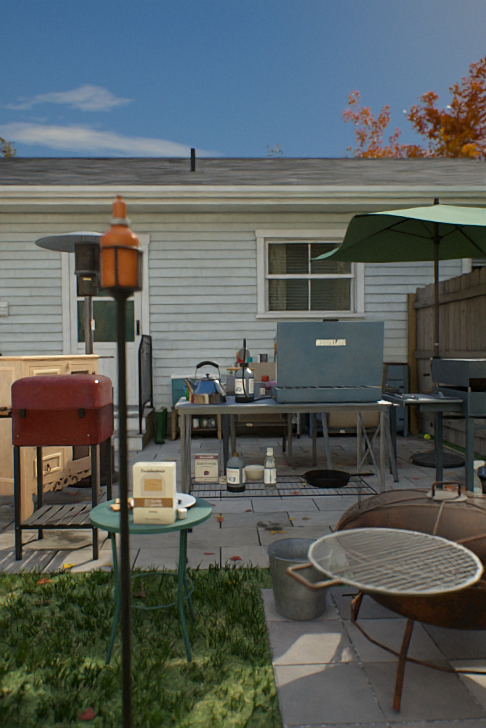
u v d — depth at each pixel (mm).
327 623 2145
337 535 1409
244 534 3204
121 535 1237
